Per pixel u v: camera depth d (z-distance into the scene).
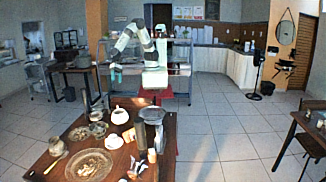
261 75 3.534
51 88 2.955
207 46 4.591
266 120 2.368
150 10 5.926
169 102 3.051
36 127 1.996
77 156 0.722
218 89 3.714
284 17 2.937
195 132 2.153
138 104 1.307
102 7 2.724
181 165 1.585
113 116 1.016
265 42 3.271
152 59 1.477
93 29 2.795
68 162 0.671
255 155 1.657
